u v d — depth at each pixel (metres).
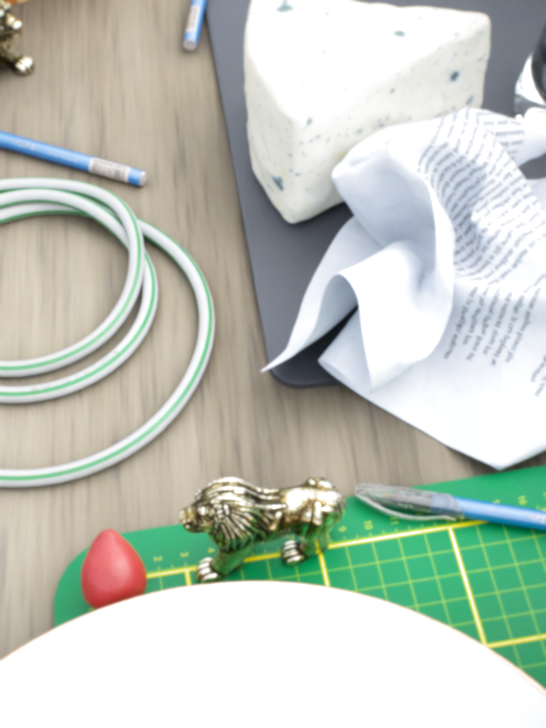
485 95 0.666
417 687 0.458
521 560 0.505
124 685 0.463
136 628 0.469
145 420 0.552
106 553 0.481
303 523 0.485
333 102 0.569
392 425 0.548
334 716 0.458
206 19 0.714
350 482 0.531
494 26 0.700
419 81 0.594
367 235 0.607
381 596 0.497
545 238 0.556
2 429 0.551
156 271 0.603
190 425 0.550
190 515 0.478
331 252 0.601
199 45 0.701
